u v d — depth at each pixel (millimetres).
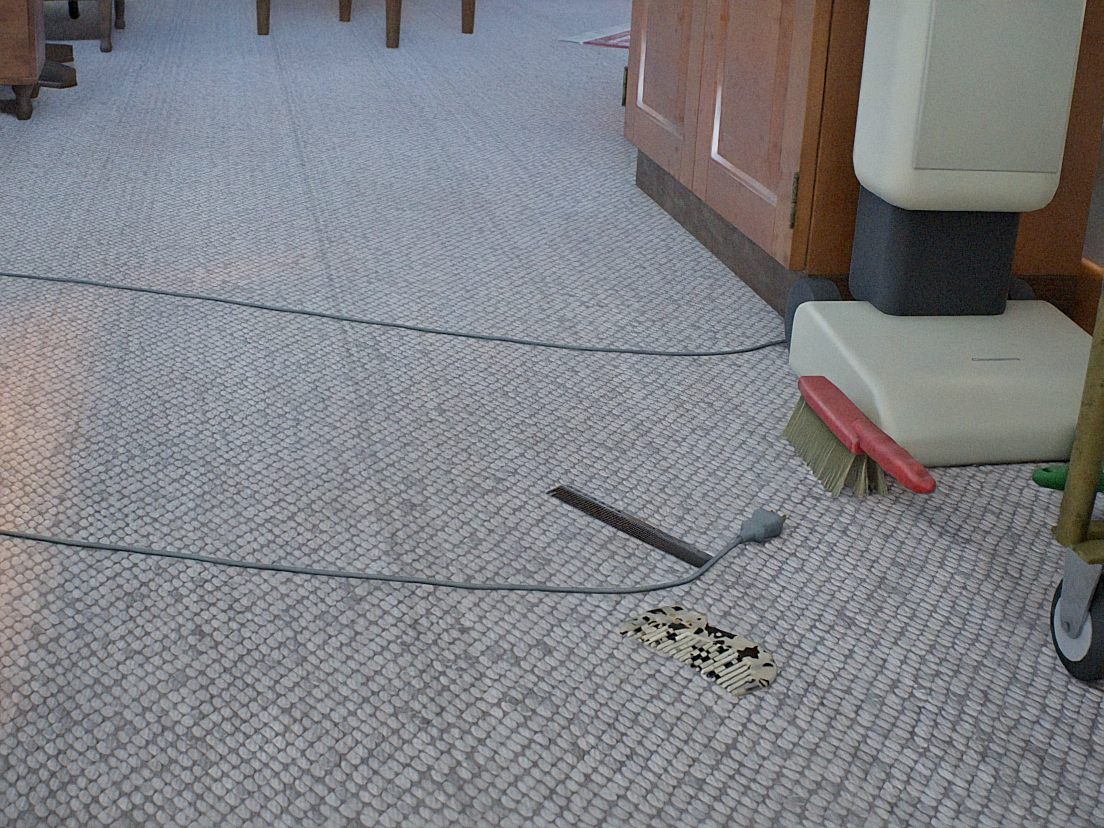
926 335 1474
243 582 1082
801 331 1535
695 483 1298
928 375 1384
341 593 1076
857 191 1649
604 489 1276
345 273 1839
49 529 1140
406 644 1015
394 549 1147
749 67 1772
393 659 995
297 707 932
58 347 1532
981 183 1437
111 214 2059
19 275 1756
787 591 1119
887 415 1346
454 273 1864
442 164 2466
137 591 1058
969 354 1438
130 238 1944
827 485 1310
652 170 2293
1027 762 915
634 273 1909
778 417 1459
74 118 2719
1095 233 1751
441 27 4229
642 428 1412
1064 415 1382
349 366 1526
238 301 1697
